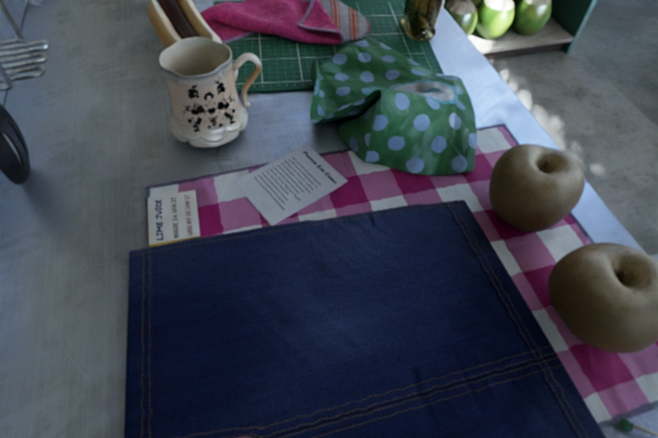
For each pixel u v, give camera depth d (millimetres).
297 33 624
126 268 411
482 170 499
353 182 482
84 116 531
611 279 339
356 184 480
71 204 453
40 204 451
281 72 590
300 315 385
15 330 372
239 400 341
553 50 2273
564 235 449
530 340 378
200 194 465
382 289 402
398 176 489
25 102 543
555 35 2198
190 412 335
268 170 487
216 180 476
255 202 460
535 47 2226
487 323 386
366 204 464
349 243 431
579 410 345
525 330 384
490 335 380
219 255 418
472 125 504
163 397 341
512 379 358
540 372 362
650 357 376
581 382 361
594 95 2066
